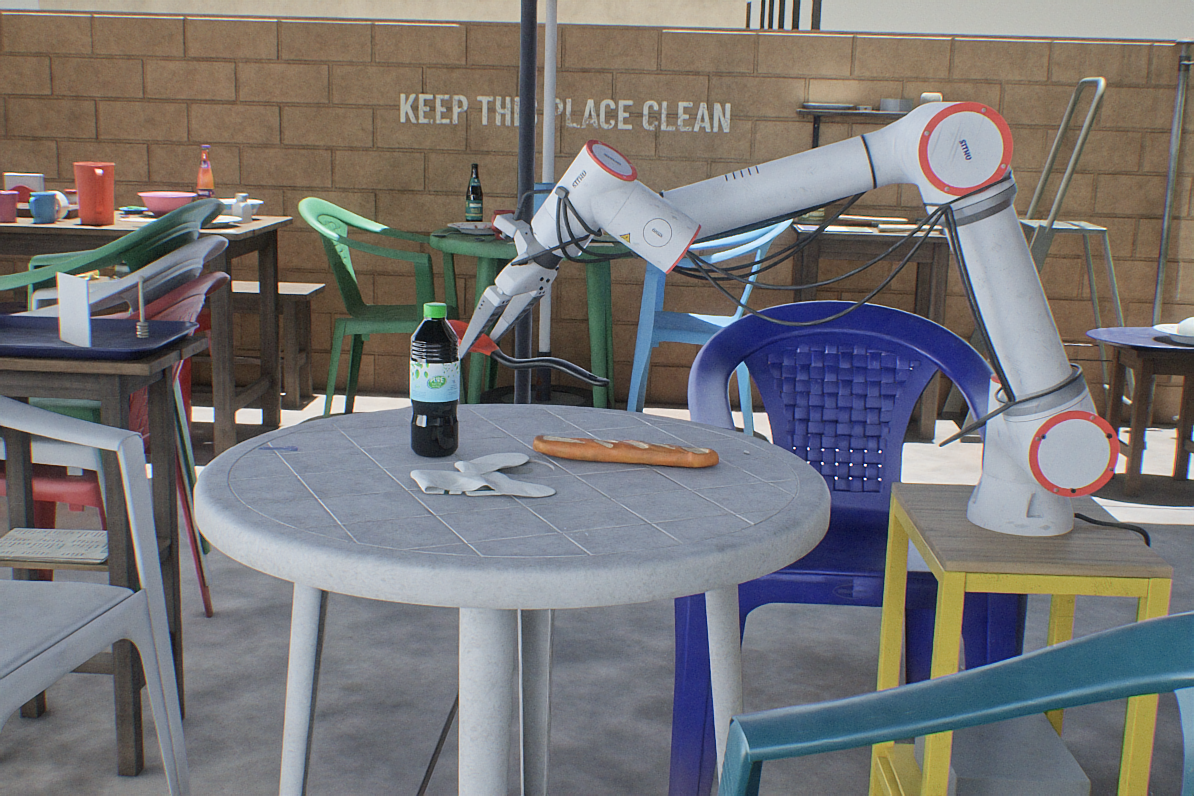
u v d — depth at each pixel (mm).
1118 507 4322
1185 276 5363
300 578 1508
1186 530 4105
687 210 1942
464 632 1591
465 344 1966
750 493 1752
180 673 2664
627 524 1610
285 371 5306
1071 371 1868
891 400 2684
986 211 1788
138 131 5490
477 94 5383
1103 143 5282
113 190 4478
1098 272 5380
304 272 5565
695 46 5299
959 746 2111
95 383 2332
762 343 2701
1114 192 5314
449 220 5487
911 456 4875
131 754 2459
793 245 2047
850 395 2696
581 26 5313
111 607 2119
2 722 1852
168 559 2600
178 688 2657
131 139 5499
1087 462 1850
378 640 3109
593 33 5312
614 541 1547
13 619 2042
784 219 2024
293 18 5371
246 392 4719
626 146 5389
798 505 1706
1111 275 4993
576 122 5383
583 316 5532
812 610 3370
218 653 3012
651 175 5406
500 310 1932
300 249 5546
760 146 5360
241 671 2923
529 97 4071
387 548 1501
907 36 5250
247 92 5434
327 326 5603
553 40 4755
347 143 5450
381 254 4657
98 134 5506
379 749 2596
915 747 2286
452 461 1862
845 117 5318
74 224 4481
